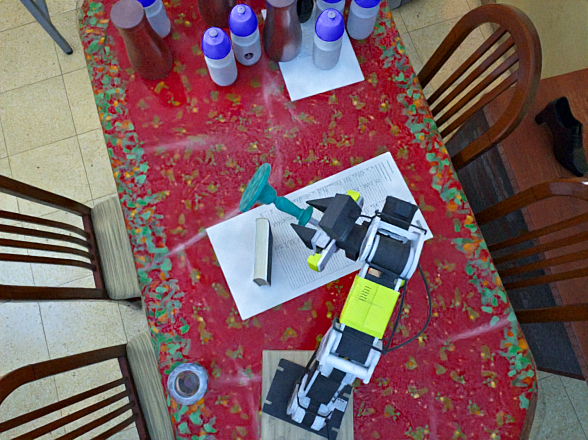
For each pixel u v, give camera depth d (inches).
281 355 39.22
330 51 41.88
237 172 43.61
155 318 40.86
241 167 43.71
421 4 80.78
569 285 49.40
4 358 69.88
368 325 24.93
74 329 70.50
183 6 47.62
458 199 42.28
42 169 76.21
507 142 53.02
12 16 82.60
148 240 42.44
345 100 44.87
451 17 80.07
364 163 43.40
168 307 41.10
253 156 43.91
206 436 38.72
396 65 45.51
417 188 42.78
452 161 45.76
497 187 57.37
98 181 75.50
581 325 48.49
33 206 74.89
